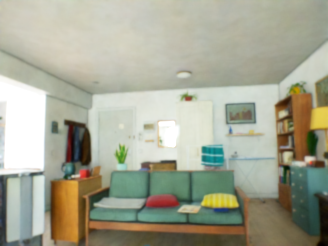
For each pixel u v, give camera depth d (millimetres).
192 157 4705
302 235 2776
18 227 2073
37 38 2850
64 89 4636
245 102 5196
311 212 2784
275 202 4551
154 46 3184
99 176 3172
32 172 2292
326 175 2794
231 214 2369
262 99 5143
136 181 3119
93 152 5662
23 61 3547
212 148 3289
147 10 2341
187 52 3402
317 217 2767
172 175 3083
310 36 2910
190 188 3014
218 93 5309
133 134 5526
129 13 2386
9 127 4268
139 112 5566
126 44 3104
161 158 5384
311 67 3508
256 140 5086
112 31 2748
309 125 3493
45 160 4165
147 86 5206
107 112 5696
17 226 2068
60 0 2131
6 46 3028
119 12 2363
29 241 2226
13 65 3347
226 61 3774
